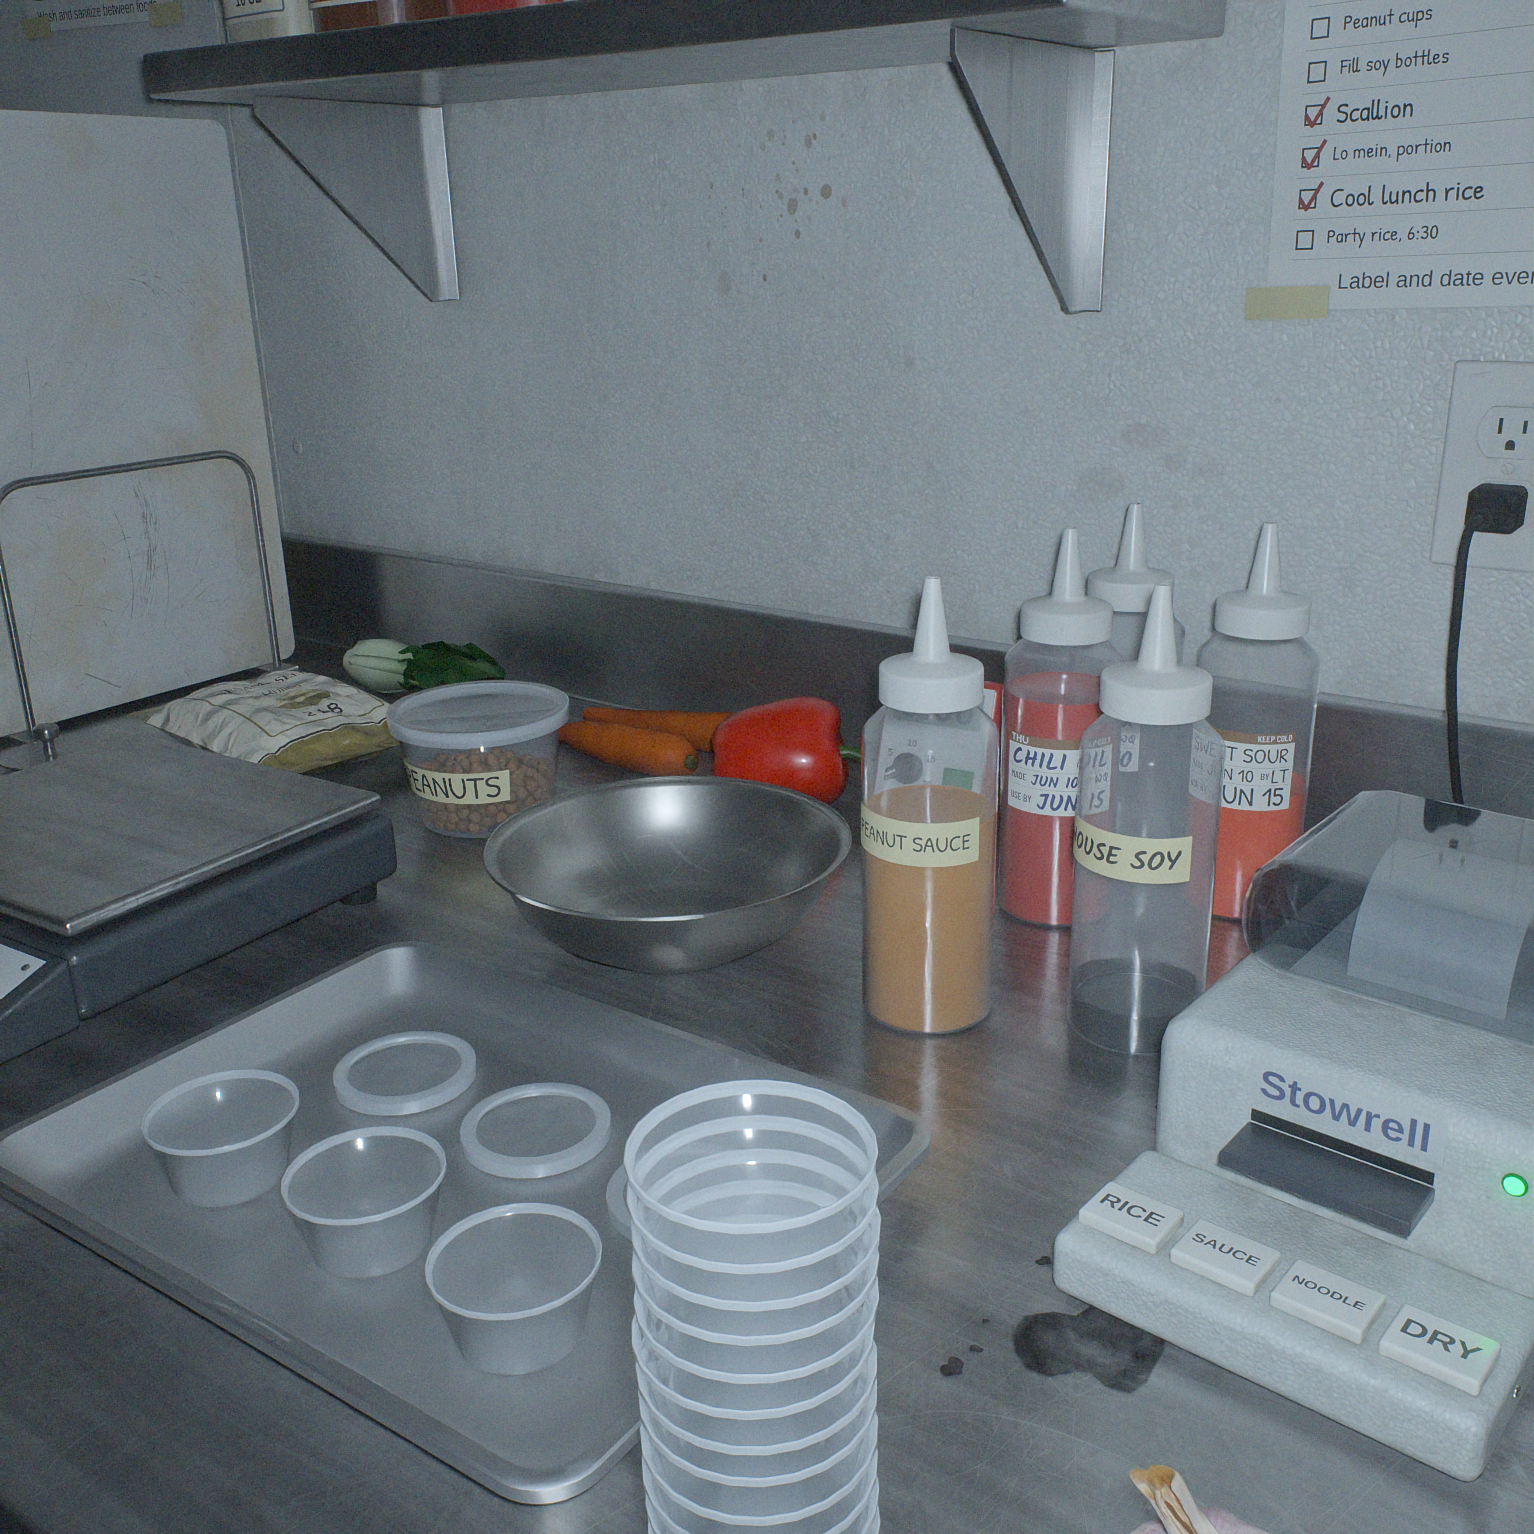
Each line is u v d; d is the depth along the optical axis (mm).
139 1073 686
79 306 1198
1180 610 990
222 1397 531
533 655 1315
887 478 1093
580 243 1197
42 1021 735
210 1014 788
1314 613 940
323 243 1370
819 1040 750
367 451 1415
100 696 1270
